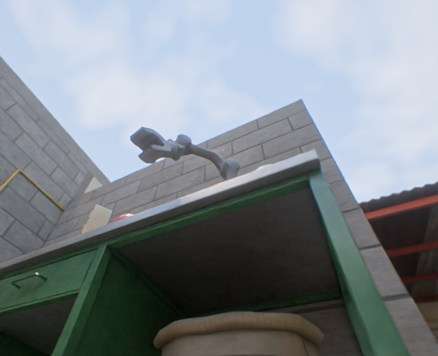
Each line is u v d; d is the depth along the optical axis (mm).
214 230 754
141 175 2362
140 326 850
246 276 894
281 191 612
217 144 2074
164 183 2056
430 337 736
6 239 2095
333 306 897
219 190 662
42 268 888
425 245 2955
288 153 1574
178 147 1087
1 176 2207
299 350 563
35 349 1047
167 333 674
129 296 845
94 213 1020
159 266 894
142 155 899
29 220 2310
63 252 884
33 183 2436
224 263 854
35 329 905
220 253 822
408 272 3584
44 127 2756
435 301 4133
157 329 923
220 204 668
